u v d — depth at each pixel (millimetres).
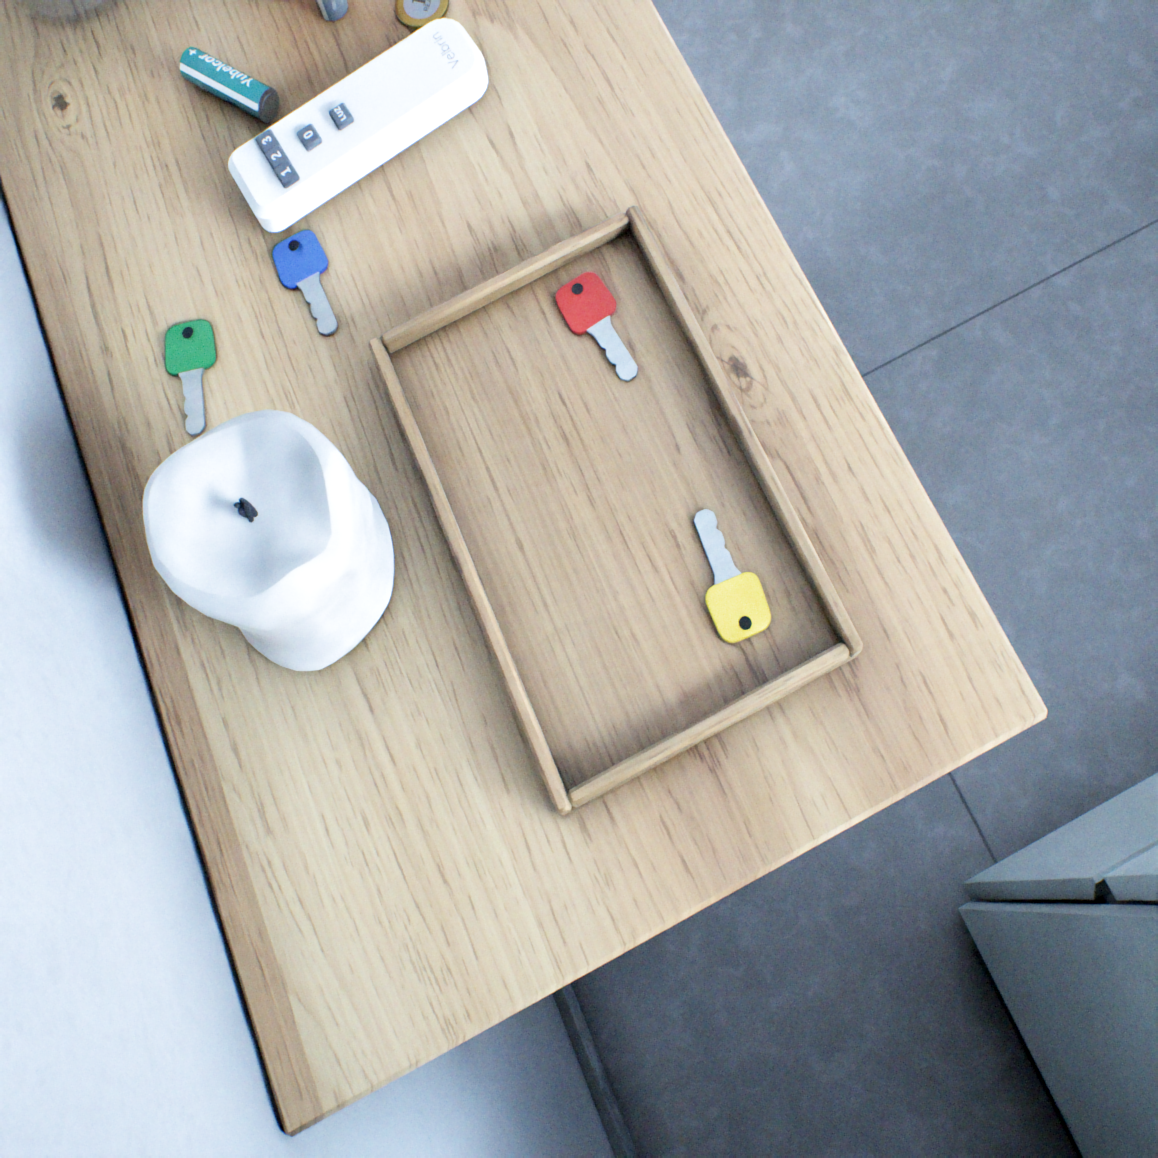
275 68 472
